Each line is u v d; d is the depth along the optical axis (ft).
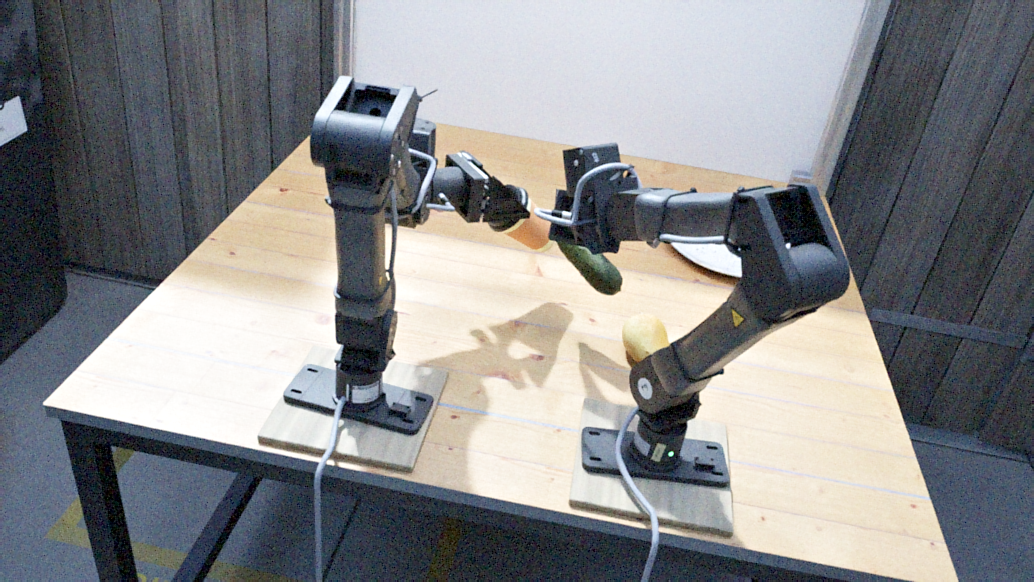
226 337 4.019
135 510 6.331
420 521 6.565
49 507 6.257
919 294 7.334
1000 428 7.845
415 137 3.793
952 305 7.282
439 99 6.456
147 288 8.754
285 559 6.120
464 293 4.575
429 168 3.813
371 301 3.325
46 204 7.611
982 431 7.928
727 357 3.018
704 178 6.245
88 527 3.947
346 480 3.488
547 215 3.547
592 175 3.411
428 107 6.505
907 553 3.347
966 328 7.358
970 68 6.254
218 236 4.783
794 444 3.831
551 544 6.520
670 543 3.331
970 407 7.784
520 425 3.733
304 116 7.429
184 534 6.200
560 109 6.343
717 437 3.758
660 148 6.375
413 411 3.627
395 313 3.526
